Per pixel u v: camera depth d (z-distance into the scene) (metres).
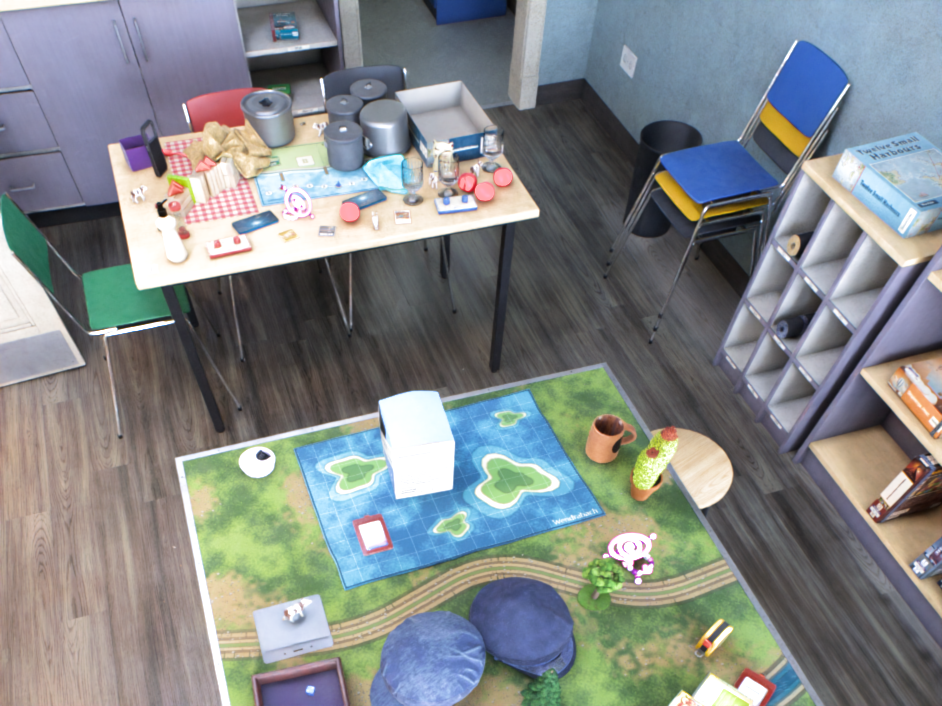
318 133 2.672
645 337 3.262
